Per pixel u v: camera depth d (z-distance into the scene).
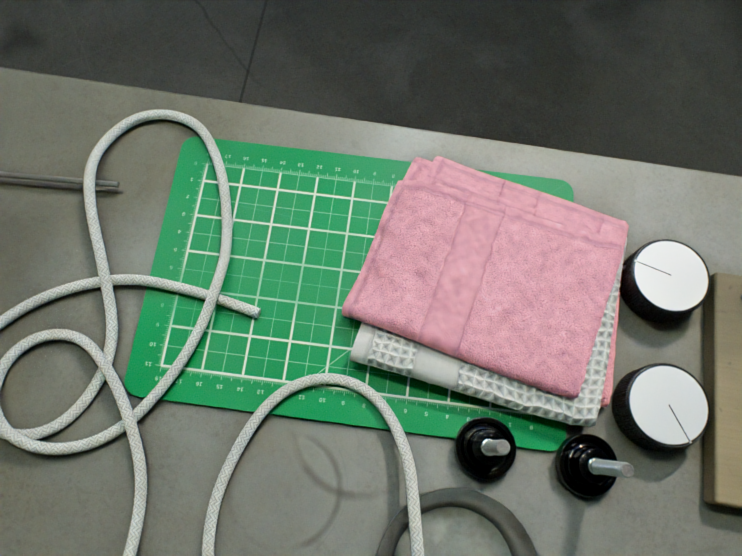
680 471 0.376
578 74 1.514
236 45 1.533
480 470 0.369
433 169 0.424
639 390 0.369
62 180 0.421
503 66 1.519
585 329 0.372
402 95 1.493
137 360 0.391
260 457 0.377
